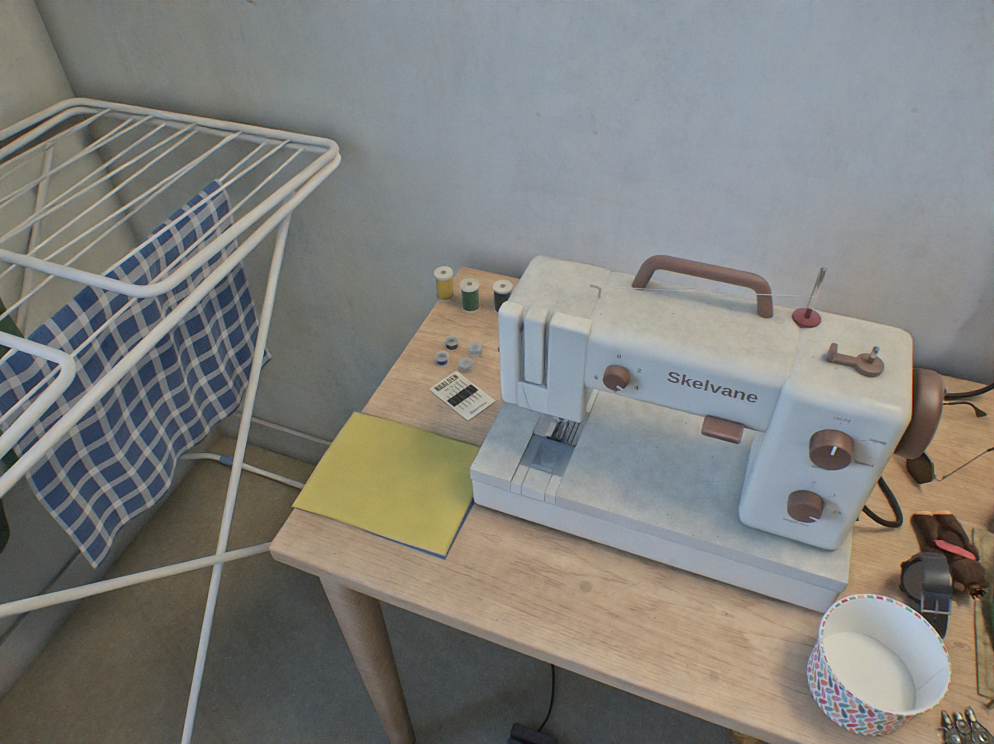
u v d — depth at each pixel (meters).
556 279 0.731
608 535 0.819
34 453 0.741
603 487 0.810
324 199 1.266
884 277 0.973
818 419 0.628
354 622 1.001
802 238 0.981
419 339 1.098
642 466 0.828
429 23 0.977
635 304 0.701
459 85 1.023
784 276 1.030
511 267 1.209
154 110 1.240
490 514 0.879
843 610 0.719
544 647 0.763
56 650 1.559
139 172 1.131
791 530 0.736
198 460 1.907
